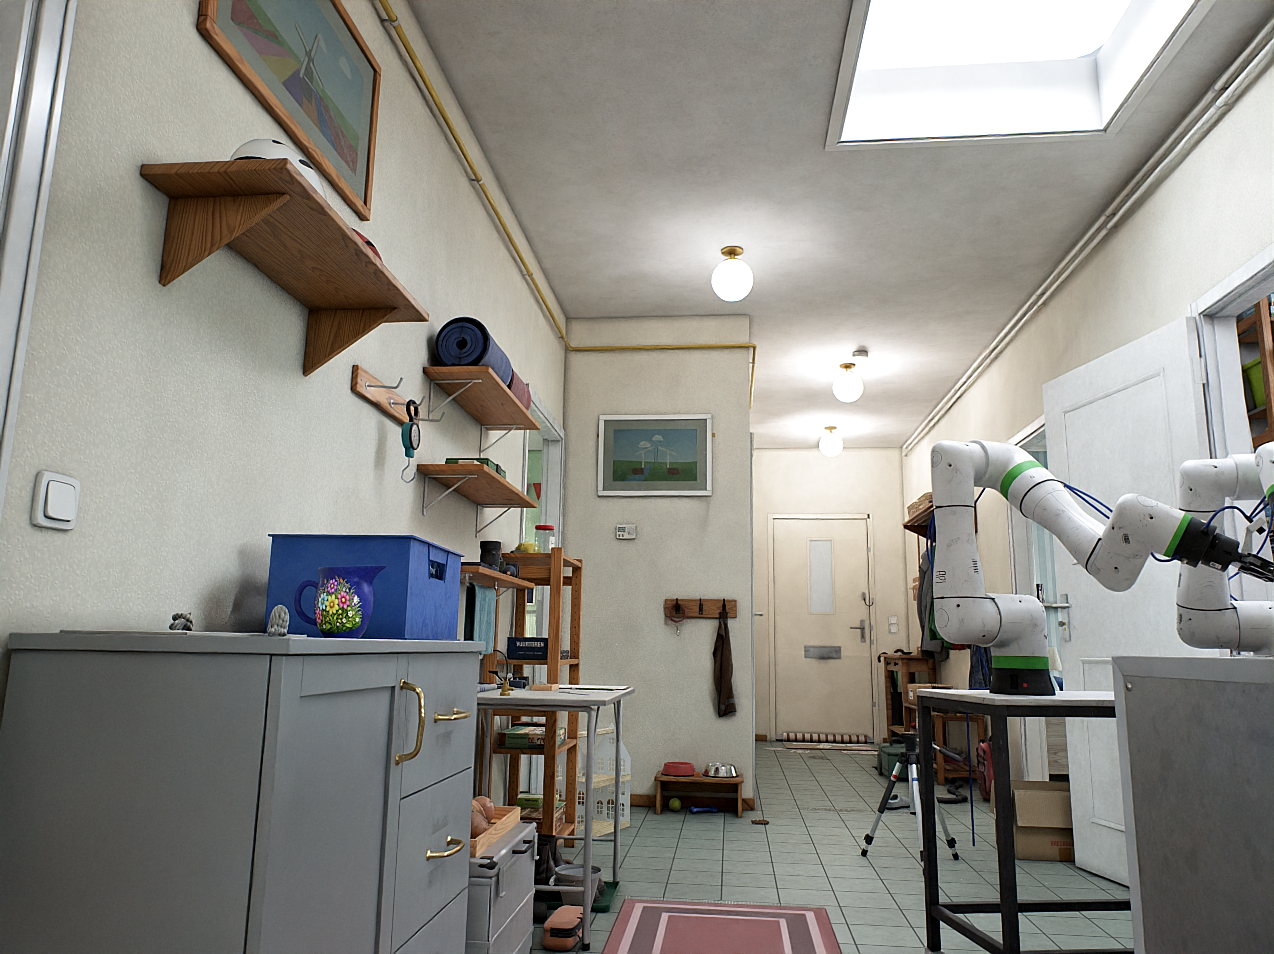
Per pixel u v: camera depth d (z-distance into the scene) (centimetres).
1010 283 483.9
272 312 195.7
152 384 155.0
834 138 347.3
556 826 366.4
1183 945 80.4
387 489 261.1
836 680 848.0
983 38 348.0
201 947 112.2
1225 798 75.2
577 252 455.0
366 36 247.0
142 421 152.3
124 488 147.7
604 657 508.2
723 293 442.0
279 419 198.6
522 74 313.5
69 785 117.9
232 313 180.0
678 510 519.1
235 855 113.9
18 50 125.8
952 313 528.3
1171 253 341.8
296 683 121.3
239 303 182.6
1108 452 357.1
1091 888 335.0
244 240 175.9
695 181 383.5
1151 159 348.1
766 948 260.3
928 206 401.6
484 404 328.4
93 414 140.6
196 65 168.1
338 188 226.2
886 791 378.4
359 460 241.4
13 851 117.1
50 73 130.3
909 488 842.3
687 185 387.0
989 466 233.1
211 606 172.3
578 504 526.2
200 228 157.6
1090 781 359.2
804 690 849.4
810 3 276.5
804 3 276.6
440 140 310.1
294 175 151.4
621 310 532.7
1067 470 382.6
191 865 114.2
